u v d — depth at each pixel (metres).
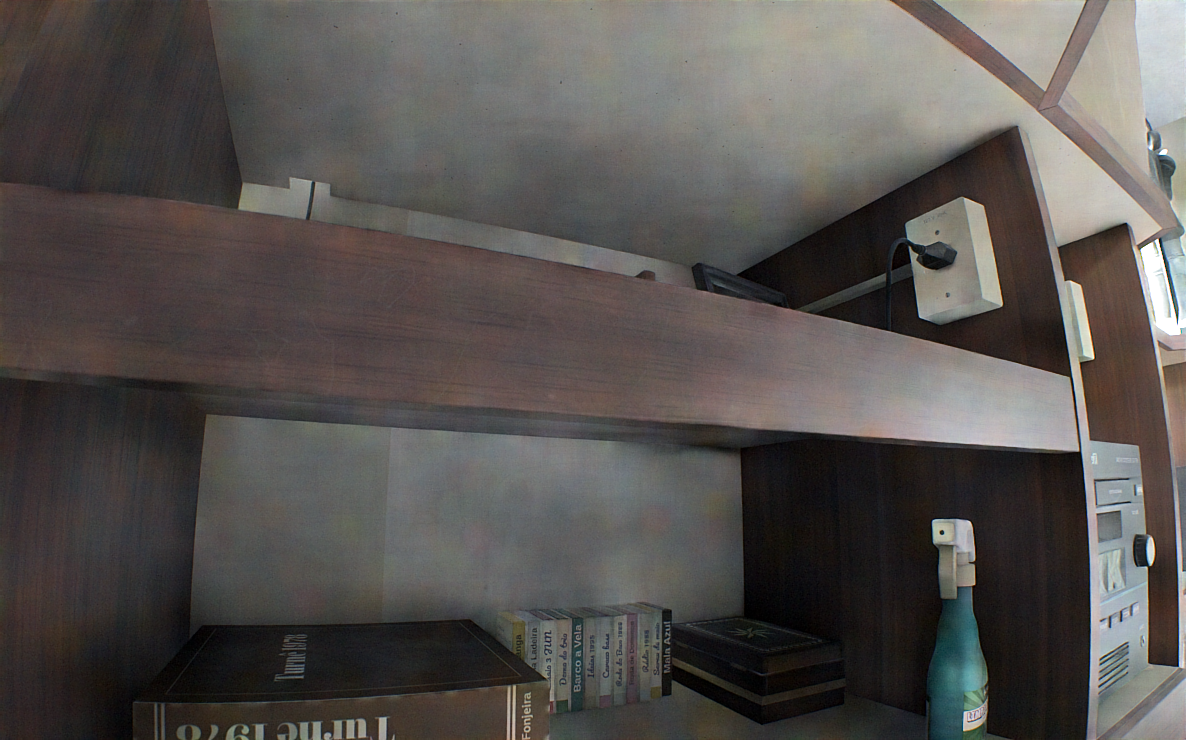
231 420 0.620
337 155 0.619
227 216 0.202
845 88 0.495
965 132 0.537
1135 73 0.615
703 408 0.274
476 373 0.232
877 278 0.662
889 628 0.615
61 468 0.260
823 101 0.516
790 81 0.493
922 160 0.596
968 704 0.422
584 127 0.575
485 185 0.689
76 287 0.177
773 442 0.815
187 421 0.526
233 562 0.595
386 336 0.220
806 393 0.305
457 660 0.487
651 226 0.790
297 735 0.356
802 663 0.601
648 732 0.562
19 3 0.174
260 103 0.523
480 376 0.232
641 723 0.588
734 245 0.841
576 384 0.249
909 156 0.591
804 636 0.667
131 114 0.295
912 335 0.627
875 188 0.663
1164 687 0.494
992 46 0.414
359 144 0.600
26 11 0.175
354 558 0.649
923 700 0.559
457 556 0.697
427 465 0.702
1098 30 0.601
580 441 0.792
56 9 0.185
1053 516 0.461
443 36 0.450
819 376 0.311
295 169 0.643
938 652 0.458
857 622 0.658
